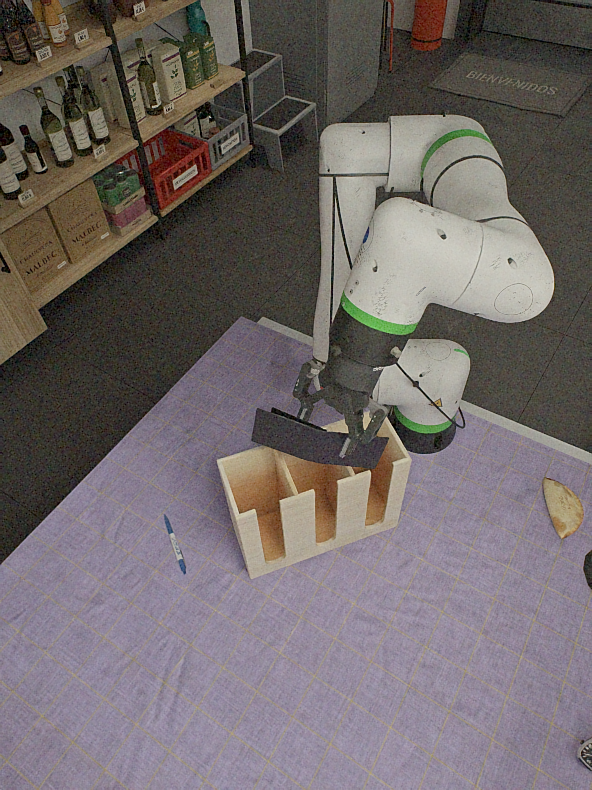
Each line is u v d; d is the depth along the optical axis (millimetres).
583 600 1079
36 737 973
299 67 3365
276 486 1123
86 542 1183
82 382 2398
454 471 1256
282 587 1110
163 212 2899
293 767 932
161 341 2531
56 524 1211
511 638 1041
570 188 3136
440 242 652
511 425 1330
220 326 2577
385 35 4045
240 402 1396
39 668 1038
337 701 987
